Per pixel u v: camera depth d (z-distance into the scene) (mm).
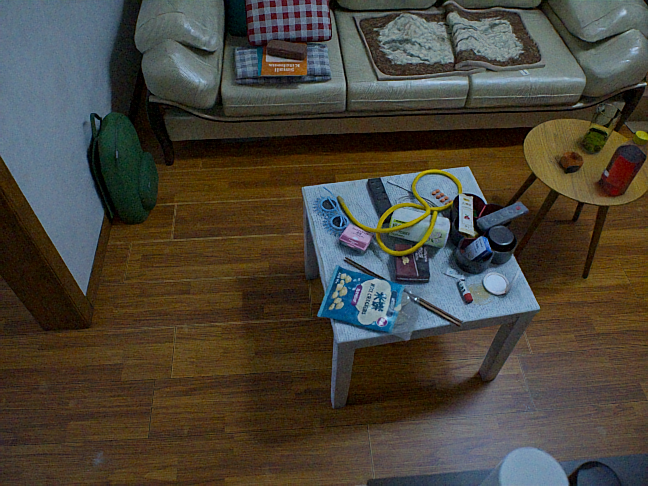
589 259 1943
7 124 1372
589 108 2275
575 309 1927
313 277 1985
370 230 1501
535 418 1676
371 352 1813
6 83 1373
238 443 1618
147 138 2473
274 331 1858
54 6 1688
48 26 1640
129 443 1611
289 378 1751
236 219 2173
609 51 2105
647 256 2082
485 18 2352
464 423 1664
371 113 2196
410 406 1697
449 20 2273
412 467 1580
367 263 1485
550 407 1698
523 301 1414
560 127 1862
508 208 1521
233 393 1717
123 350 1804
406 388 1735
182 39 1980
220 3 2128
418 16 2269
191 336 1842
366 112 2195
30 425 1638
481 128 2329
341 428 1651
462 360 1798
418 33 2210
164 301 1927
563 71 2127
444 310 1394
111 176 1931
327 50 2125
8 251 1497
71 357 1785
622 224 2184
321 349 1818
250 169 2353
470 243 1497
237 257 2054
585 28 2121
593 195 1659
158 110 2189
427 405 1700
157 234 2119
